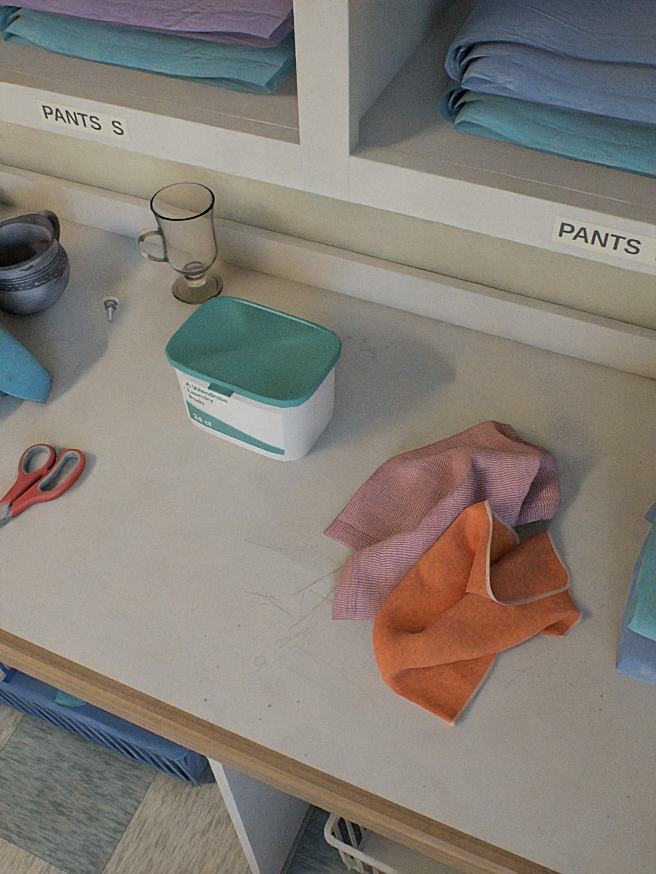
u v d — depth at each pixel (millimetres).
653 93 542
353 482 928
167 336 1083
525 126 587
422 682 775
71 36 695
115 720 1676
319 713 761
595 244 559
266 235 1117
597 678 777
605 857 678
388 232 1047
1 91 680
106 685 782
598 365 1035
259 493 921
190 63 658
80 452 947
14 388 974
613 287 970
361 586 831
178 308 1117
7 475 943
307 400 886
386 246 1065
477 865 682
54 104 665
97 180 1190
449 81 655
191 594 842
